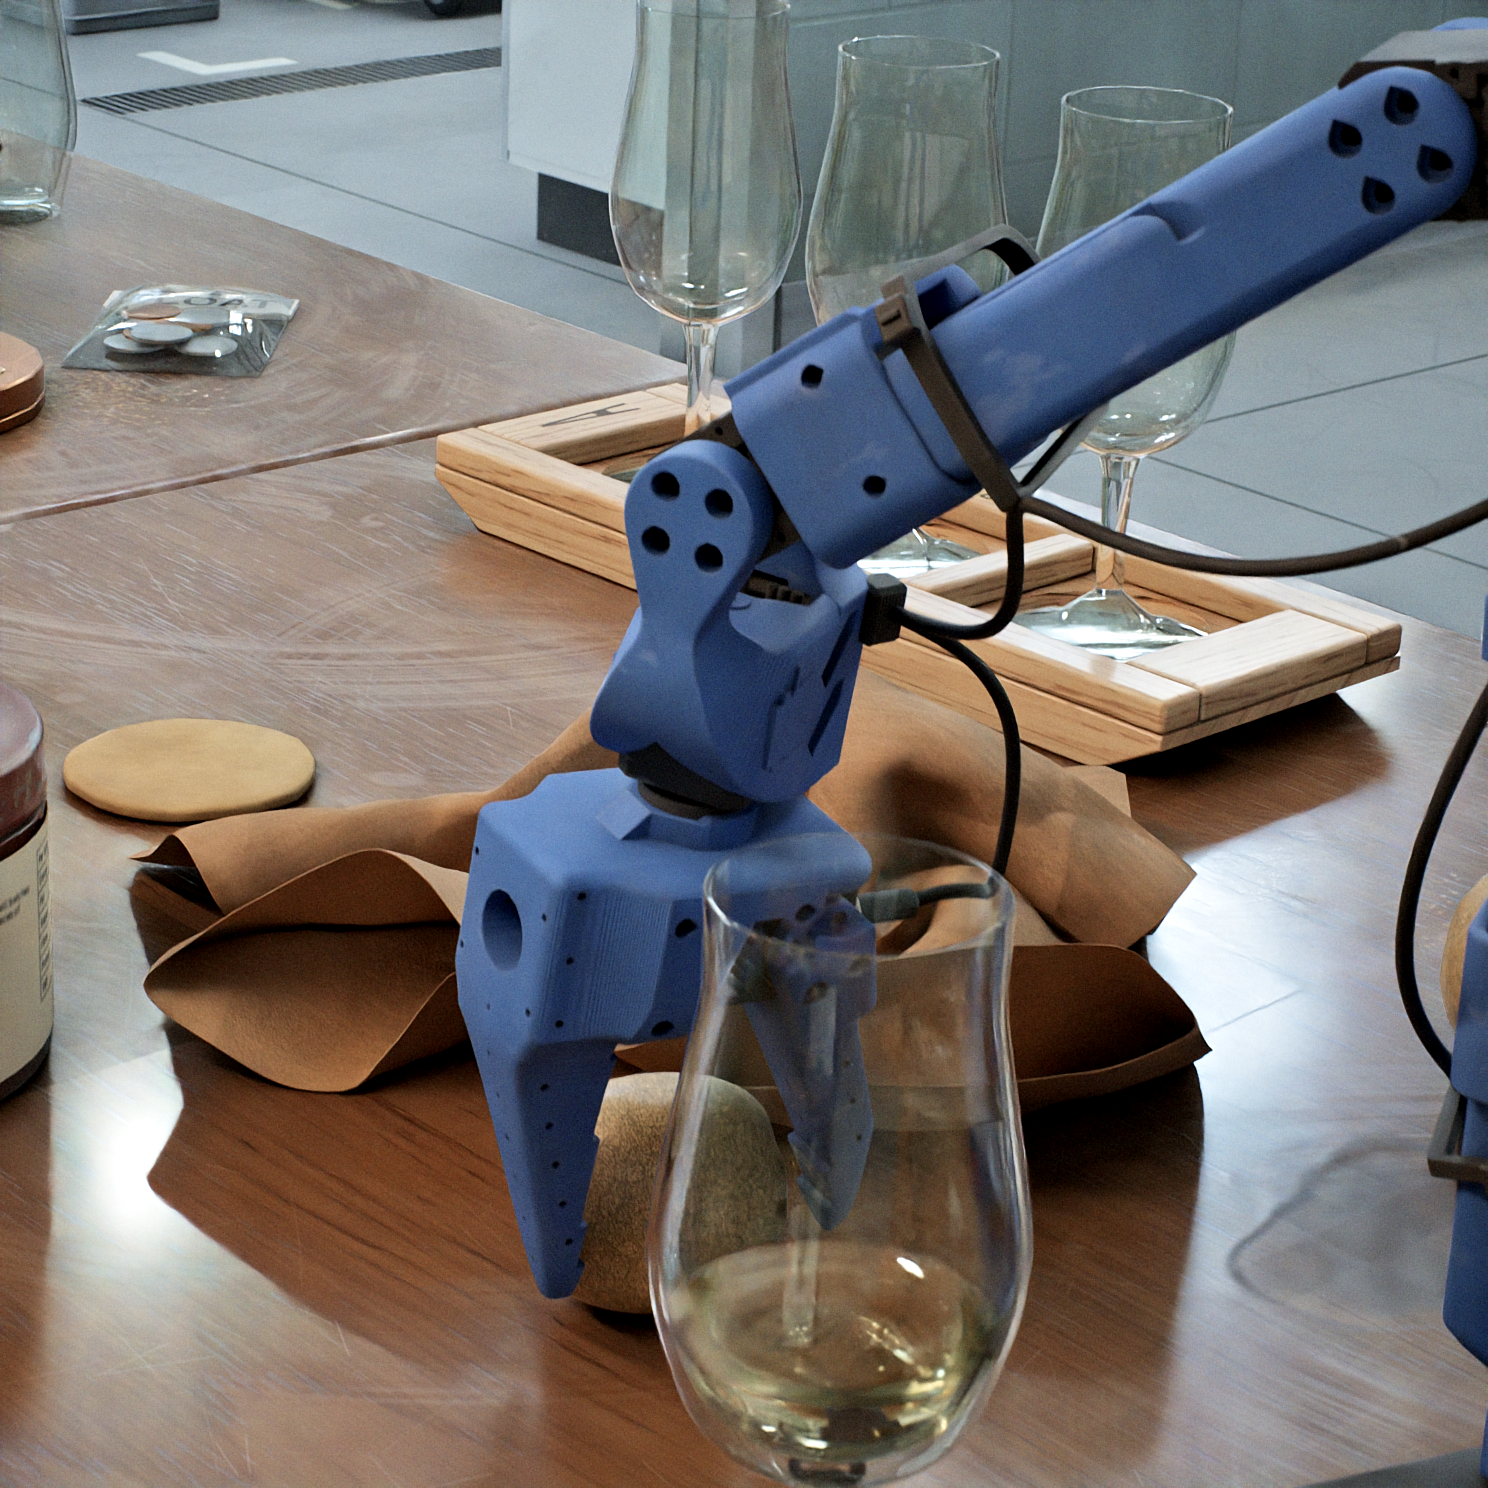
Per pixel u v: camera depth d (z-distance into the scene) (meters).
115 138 5.991
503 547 1.182
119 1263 0.755
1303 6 5.349
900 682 1.073
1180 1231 0.786
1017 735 0.728
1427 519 4.416
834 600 0.685
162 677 1.063
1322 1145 0.825
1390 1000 0.896
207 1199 0.782
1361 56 5.467
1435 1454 0.709
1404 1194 0.804
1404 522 4.402
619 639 1.107
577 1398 0.715
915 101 4.893
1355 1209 0.797
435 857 0.863
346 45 6.759
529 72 5.414
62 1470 0.685
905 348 0.613
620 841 0.677
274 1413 0.706
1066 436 0.649
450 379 1.354
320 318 1.424
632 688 0.653
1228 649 1.043
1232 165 0.586
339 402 1.322
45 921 0.824
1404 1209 0.798
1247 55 5.300
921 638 1.063
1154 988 0.805
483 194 5.739
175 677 1.063
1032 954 0.789
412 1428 0.703
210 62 6.571
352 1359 0.725
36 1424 0.699
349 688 1.061
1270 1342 0.745
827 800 0.850
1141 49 5.151
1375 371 5.009
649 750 0.676
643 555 0.645
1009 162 5.043
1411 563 4.261
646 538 0.646
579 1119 0.696
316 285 1.468
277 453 1.263
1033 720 1.039
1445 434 4.747
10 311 1.415
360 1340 0.732
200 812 0.963
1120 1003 0.820
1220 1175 0.810
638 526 0.643
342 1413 0.707
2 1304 0.739
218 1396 0.710
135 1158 0.797
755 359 4.833
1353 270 5.518
